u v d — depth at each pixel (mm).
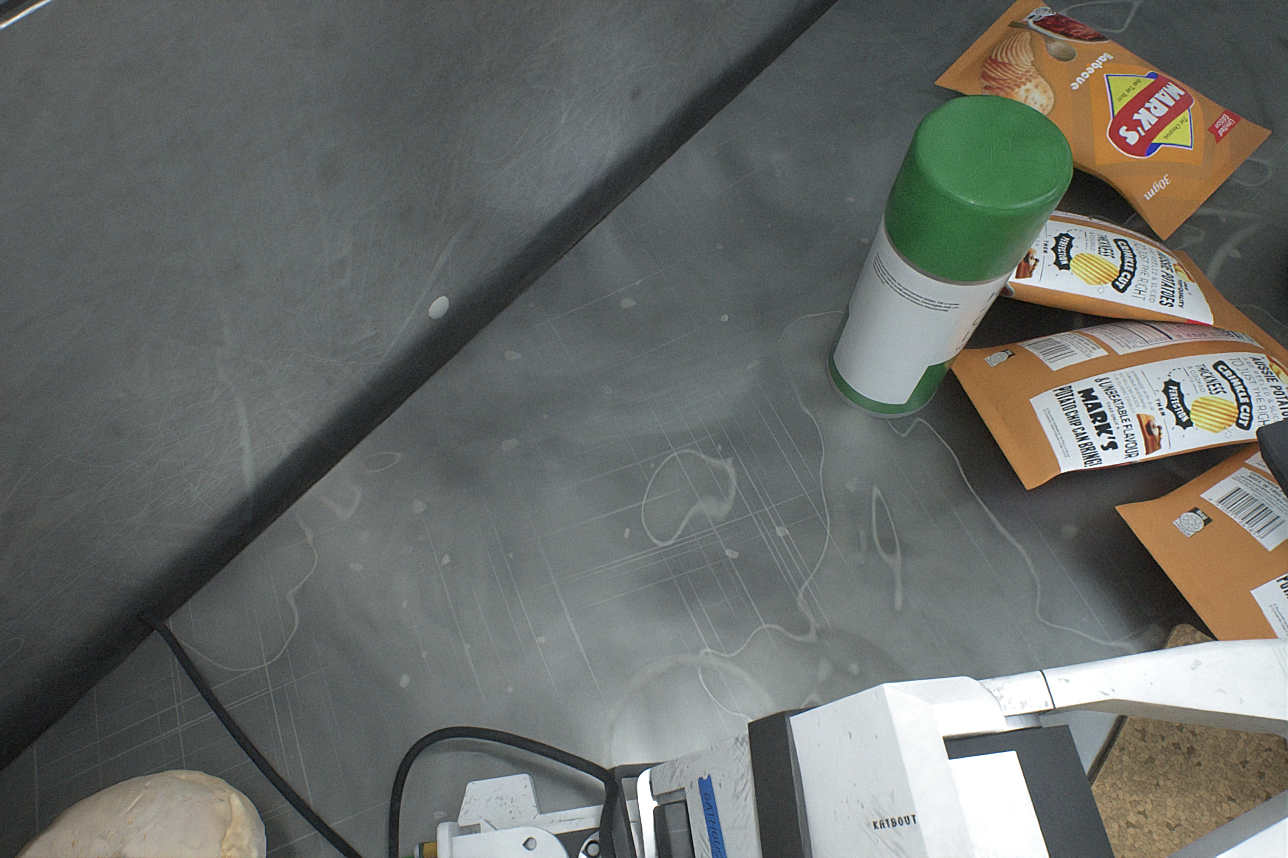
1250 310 517
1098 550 448
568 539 449
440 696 413
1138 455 422
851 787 183
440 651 422
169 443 375
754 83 600
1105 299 452
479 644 424
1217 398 428
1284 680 184
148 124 280
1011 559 446
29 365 298
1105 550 448
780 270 528
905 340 414
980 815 162
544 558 444
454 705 411
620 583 438
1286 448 264
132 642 438
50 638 388
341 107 340
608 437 476
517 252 512
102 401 332
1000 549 448
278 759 399
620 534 450
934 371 439
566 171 502
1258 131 544
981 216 331
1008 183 331
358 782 395
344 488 461
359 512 455
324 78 325
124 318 317
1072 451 423
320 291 394
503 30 388
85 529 365
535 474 465
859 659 422
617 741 404
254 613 430
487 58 390
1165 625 431
